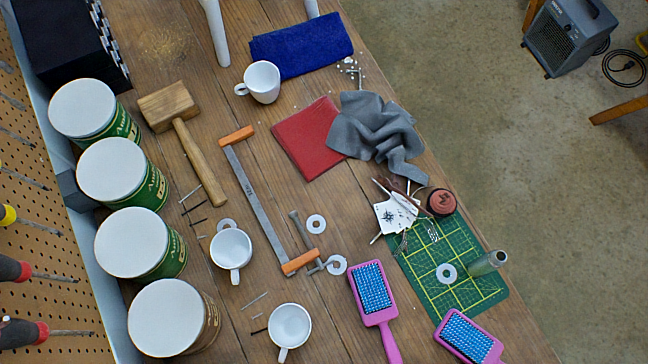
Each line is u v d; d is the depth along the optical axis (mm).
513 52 2251
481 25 2303
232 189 1083
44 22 1039
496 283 1007
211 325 905
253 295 1005
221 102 1158
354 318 988
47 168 894
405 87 2192
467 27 2299
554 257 1927
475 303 993
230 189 1084
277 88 1087
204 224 1057
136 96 1165
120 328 944
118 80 1122
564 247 1940
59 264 765
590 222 1974
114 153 940
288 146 1102
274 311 906
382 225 1019
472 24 2305
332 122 1114
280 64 1164
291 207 1068
